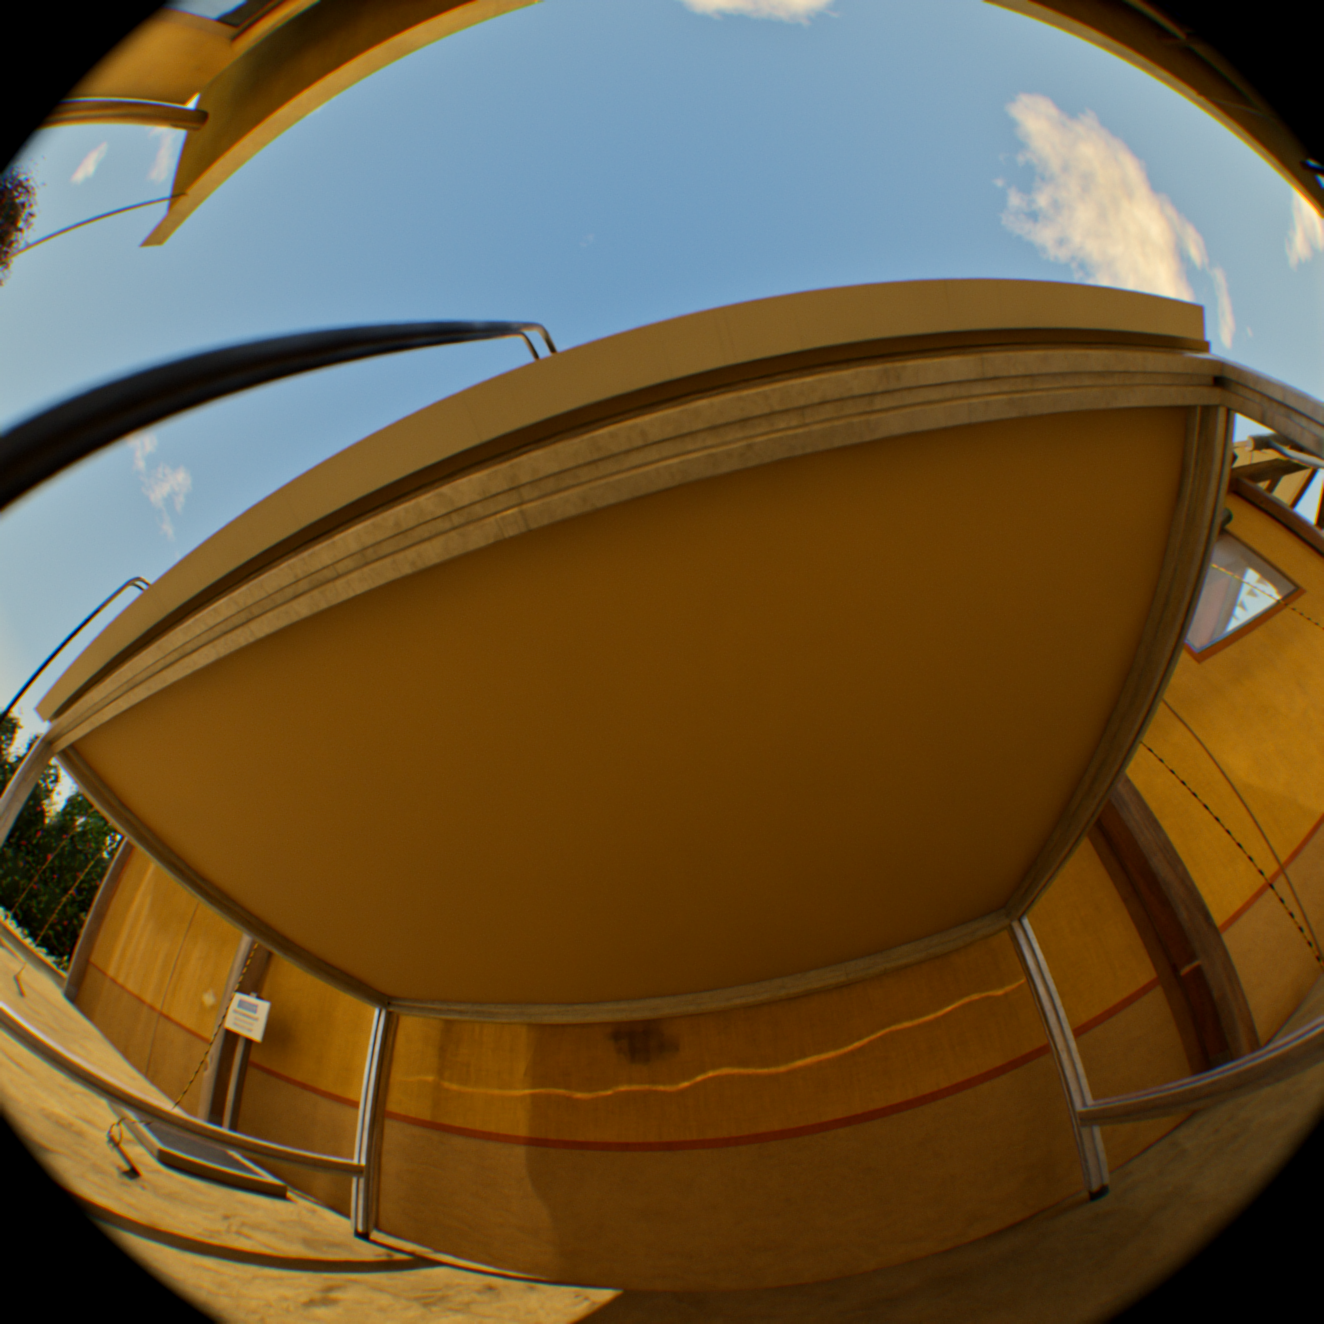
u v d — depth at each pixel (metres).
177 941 1.285
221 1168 0.321
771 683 0.360
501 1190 0.596
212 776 0.409
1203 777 0.782
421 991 0.858
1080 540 0.298
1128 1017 0.508
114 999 0.957
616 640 0.330
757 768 0.416
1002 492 0.276
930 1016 0.732
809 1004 0.848
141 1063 0.706
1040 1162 0.370
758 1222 0.479
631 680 0.351
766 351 0.210
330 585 0.249
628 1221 0.521
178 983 1.093
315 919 0.633
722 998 0.815
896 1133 0.560
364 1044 0.933
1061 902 0.791
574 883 0.524
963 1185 0.410
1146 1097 0.232
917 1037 0.707
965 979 0.762
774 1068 0.757
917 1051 0.683
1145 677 0.363
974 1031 0.664
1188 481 0.249
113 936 1.314
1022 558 0.306
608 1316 0.253
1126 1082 0.400
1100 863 0.807
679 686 0.357
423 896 0.549
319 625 0.307
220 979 1.126
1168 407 0.226
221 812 0.452
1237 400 0.163
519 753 0.390
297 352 0.059
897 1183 0.470
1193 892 0.548
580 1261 0.439
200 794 0.431
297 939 0.716
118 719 0.355
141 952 1.221
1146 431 0.240
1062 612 0.338
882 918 0.673
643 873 0.514
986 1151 0.448
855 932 0.696
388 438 0.220
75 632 0.240
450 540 0.241
